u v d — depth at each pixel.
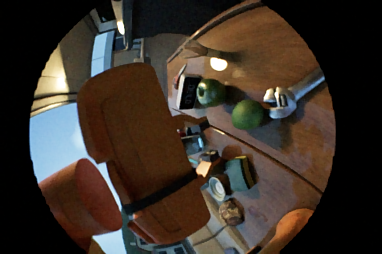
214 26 0.195
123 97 0.070
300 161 0.091
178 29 0.621
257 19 0.075
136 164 0.074
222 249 0.687
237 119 0.171
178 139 0.090
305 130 0.082
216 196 0.341
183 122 0.102
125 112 0.071
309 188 0.058
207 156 0.121
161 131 0.083
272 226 0.113
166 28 0.582
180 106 0.412
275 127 0.144
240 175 0.214
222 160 0.291
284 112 0.112
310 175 0.064
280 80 0.110
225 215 0.260
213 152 0.125
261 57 0.127
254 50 0.133
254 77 0.162
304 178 0.080
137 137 0.074
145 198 0.061
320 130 0.051
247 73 0.175
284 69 0.093
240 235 0.218
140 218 0.065
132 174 0.071
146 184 0.076
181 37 1.285
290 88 0.091
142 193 0.073
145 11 0.313
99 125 0.058
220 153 0.324
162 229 0.073
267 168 0.165
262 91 0.155
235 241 0.549
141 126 0.076
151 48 1.217
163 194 0.071
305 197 0.060
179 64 0.497
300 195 0.074
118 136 0.069
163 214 0.078
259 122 0.147
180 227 0.084
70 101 0.907
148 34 0.617
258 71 0.148
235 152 0.259
